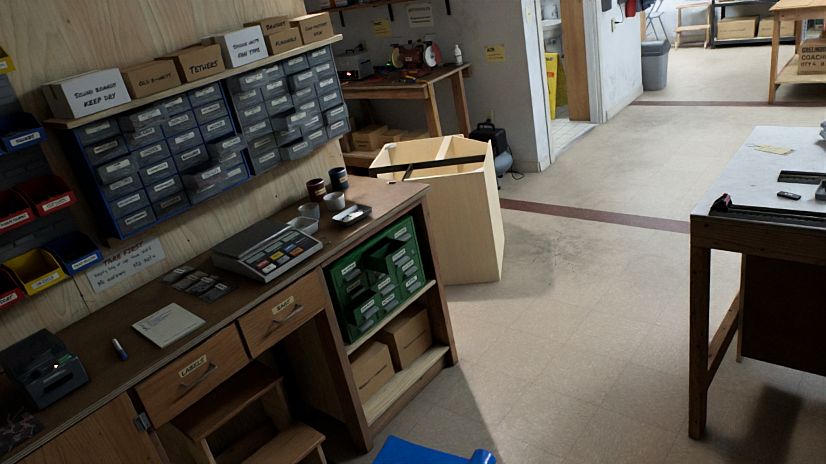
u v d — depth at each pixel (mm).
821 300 2116
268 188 2420
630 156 4673
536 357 2725
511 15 4291
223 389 2211
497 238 3431
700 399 2066
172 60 1867
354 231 2140
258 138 2179
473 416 2465
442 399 2593
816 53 4921
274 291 1889
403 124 5459
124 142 1825
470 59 4682
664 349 2609
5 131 1690
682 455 2099
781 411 2188
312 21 2264
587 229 3731
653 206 3840
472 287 3374
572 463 2159
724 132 4750
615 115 5661
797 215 1629
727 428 2166
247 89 2045
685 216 3642
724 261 3128
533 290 3227
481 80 4704
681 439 2161
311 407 2710
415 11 4811
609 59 5445
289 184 2498
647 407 2329
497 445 2302
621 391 2432
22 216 1635
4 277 1724
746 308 2308
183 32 2060
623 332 2766
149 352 1662
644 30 6377
